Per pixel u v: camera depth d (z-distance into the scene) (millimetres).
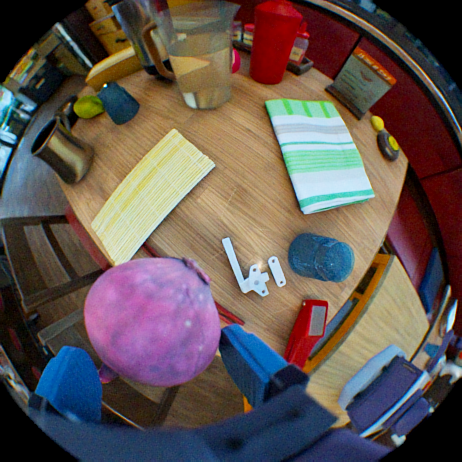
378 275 262
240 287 252
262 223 258
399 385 107
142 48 138
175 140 249
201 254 258
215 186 260
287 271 256
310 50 364
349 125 259
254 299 256
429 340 239
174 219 260
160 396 944
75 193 264
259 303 256
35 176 999
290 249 257
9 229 211
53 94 1039
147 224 250
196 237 259
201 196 260
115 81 269
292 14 74
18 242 238
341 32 173
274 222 258
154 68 199
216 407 937
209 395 941
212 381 944
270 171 259
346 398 200
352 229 256
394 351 200
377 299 236
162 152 250
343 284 254
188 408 939
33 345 723
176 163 250
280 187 258
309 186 239
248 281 246
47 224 417
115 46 436
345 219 256
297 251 257
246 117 261
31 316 837
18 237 245
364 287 941
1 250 917
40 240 982
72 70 834
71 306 966
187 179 249
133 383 949
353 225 256
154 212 251
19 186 1009
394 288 235
